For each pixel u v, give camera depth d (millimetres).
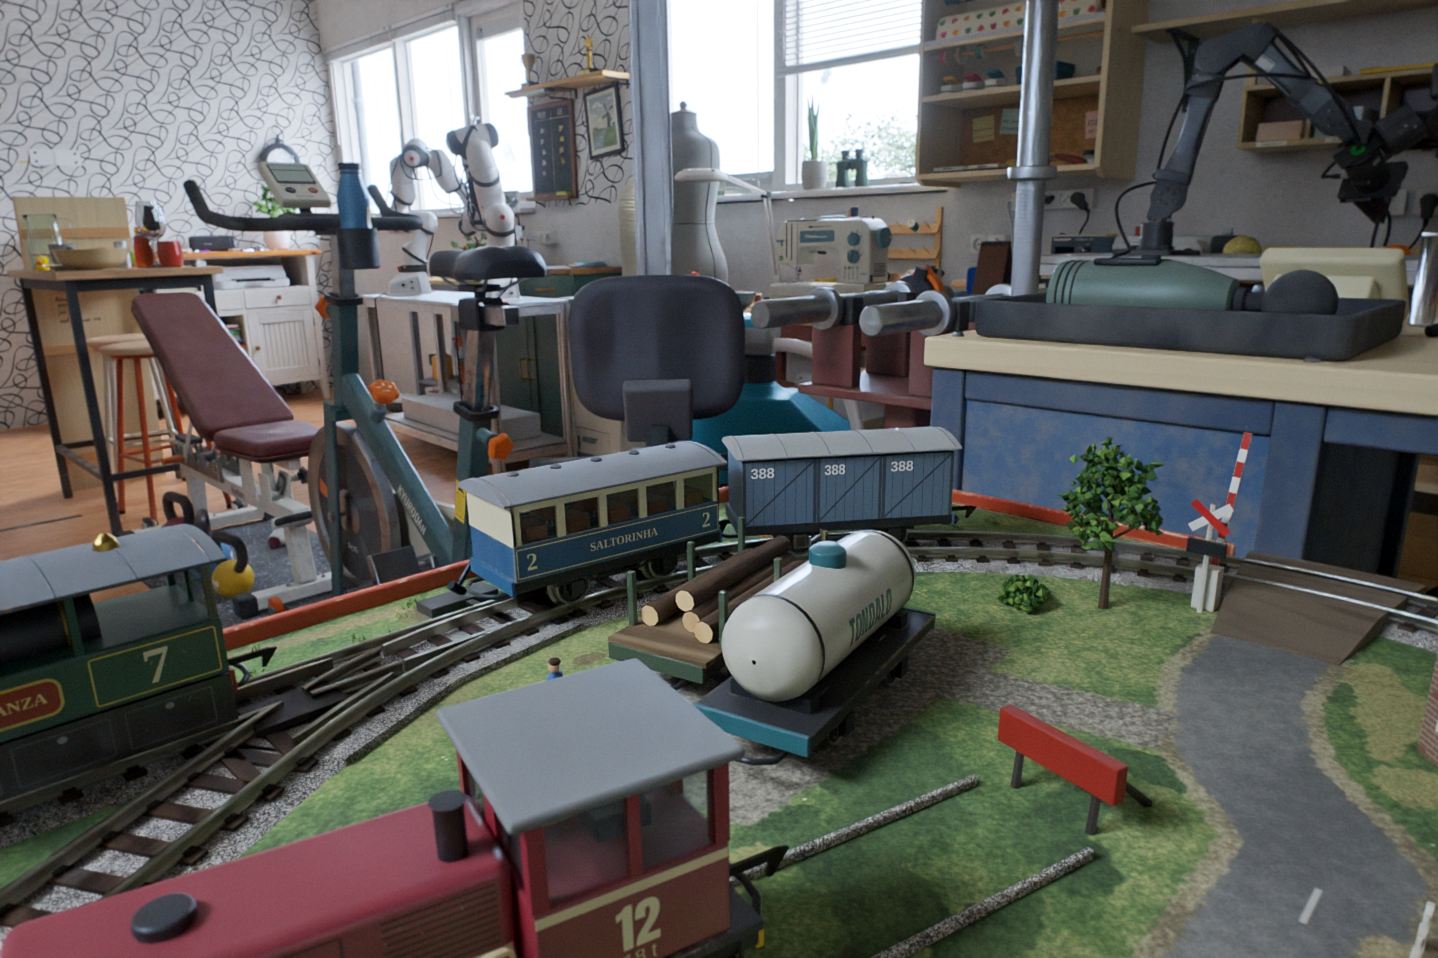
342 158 6271
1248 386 606
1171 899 289
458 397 4528
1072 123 2808
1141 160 2705
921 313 925
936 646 473
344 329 2098
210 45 5654
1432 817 326
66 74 5165
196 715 366
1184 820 328
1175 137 2628
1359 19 2277
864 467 563
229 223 1904
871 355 1175
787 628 347
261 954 180
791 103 3636
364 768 371
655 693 243
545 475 492
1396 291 773
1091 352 675
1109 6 2439
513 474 487
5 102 4993
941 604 527
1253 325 617
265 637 494
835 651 362
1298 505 607
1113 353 664
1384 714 397
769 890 298
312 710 400
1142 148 2696
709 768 212
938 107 2948
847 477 563
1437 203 2203
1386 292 779
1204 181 2599
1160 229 1876
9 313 5177
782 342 1855
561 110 4504
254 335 5727
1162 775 356
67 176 5256
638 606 528
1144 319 666
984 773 360
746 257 3853
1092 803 320
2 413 5236
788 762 371
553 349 4344
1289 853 309
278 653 478
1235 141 2525
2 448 4770
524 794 199
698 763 211
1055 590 544
